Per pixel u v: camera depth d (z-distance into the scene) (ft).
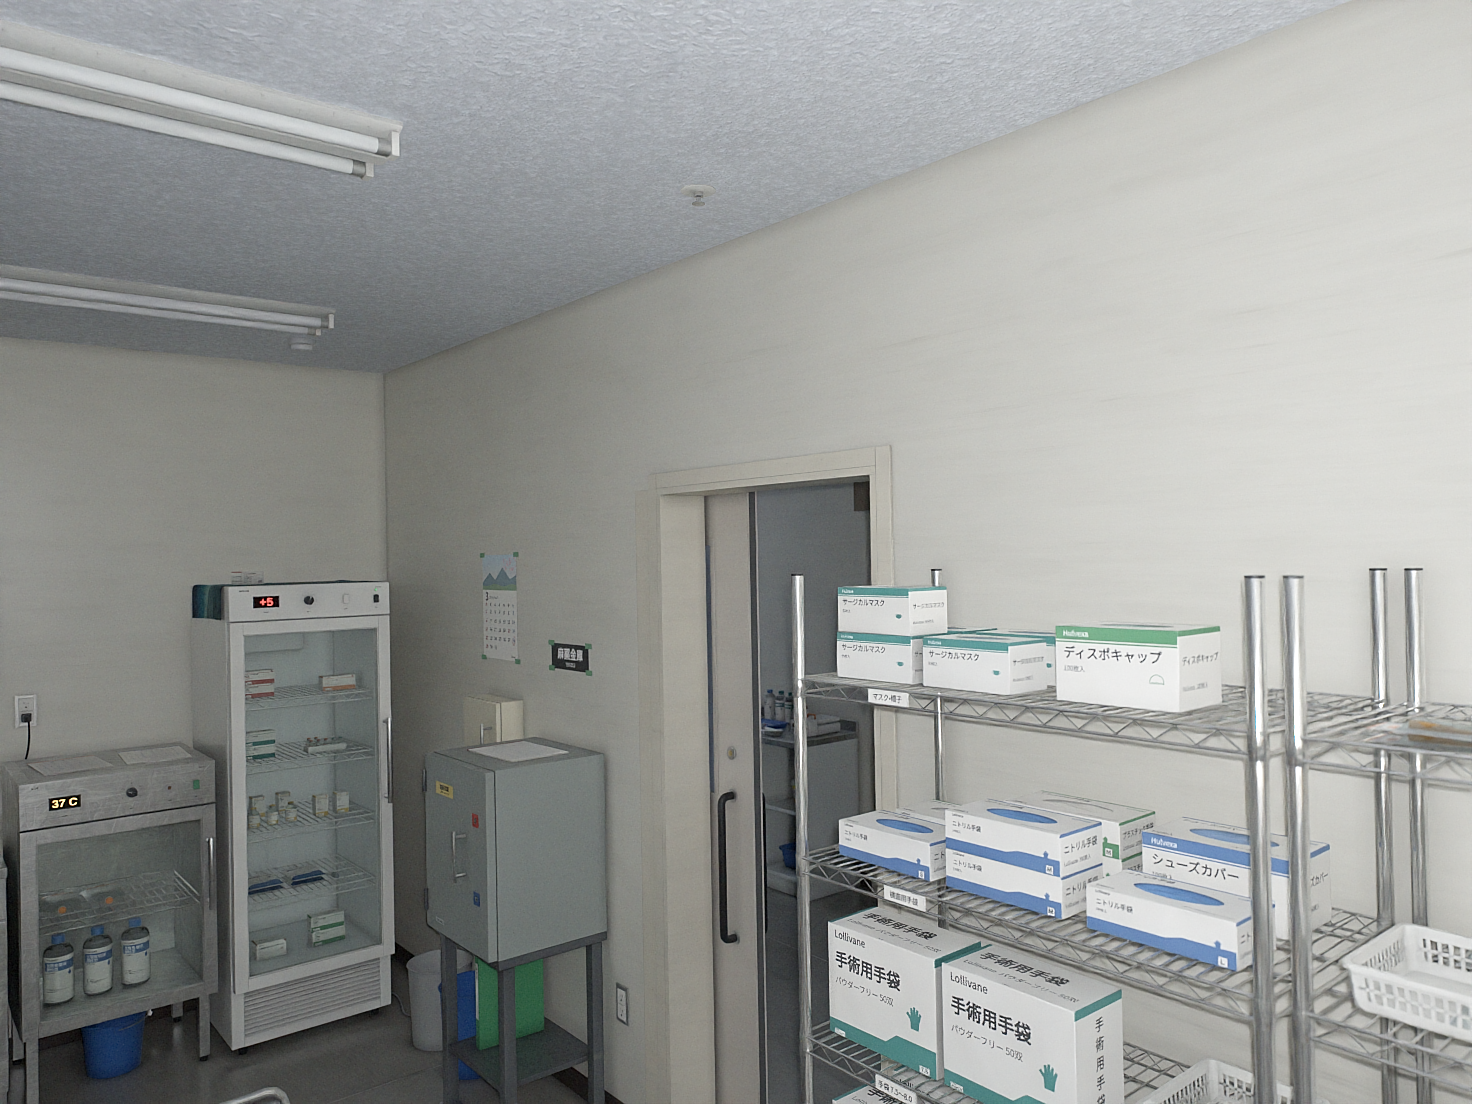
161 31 5.691
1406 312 5.417
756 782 10.409
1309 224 5.773
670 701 10.529
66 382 13.526
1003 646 5.805
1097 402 6.776
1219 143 6.150
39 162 7.501
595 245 9.712
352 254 9.862
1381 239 5.502
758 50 6.017
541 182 8.061
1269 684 5.967
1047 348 7.058
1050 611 7.065
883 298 8.189
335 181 7.966
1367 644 5.576
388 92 6.471
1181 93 6.323
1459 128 5.230
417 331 13.220
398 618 15.802
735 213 8.876
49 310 11.817
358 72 6.201
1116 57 6.191
